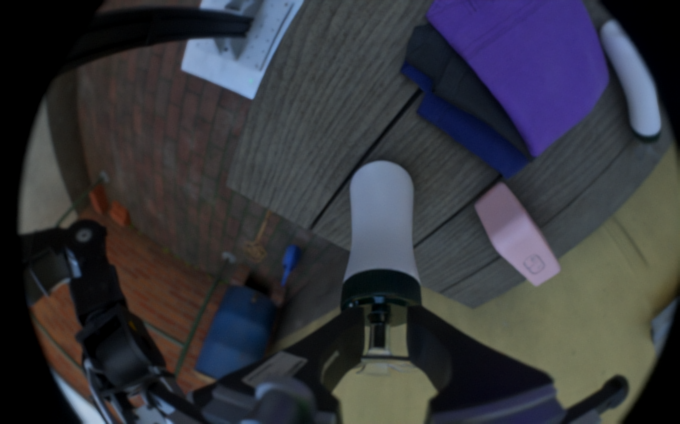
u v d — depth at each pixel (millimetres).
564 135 170
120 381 82
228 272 2072
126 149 1099
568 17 68
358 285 130
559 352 243
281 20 347
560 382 206
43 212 641
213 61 414
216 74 442
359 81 180
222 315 1576
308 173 257
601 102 122
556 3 63
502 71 132
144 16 103
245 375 58
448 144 213
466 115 177
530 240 176
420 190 257
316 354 75
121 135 1008
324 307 1349
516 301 391
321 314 1334
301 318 1637
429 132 207
